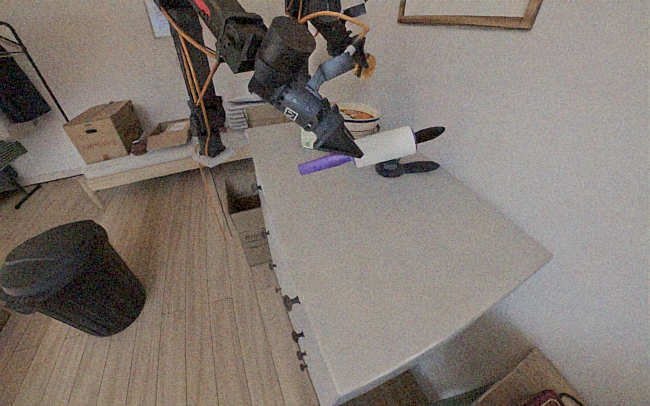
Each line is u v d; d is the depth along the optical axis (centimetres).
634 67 21.4
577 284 33.0
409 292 30.5
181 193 198.8
